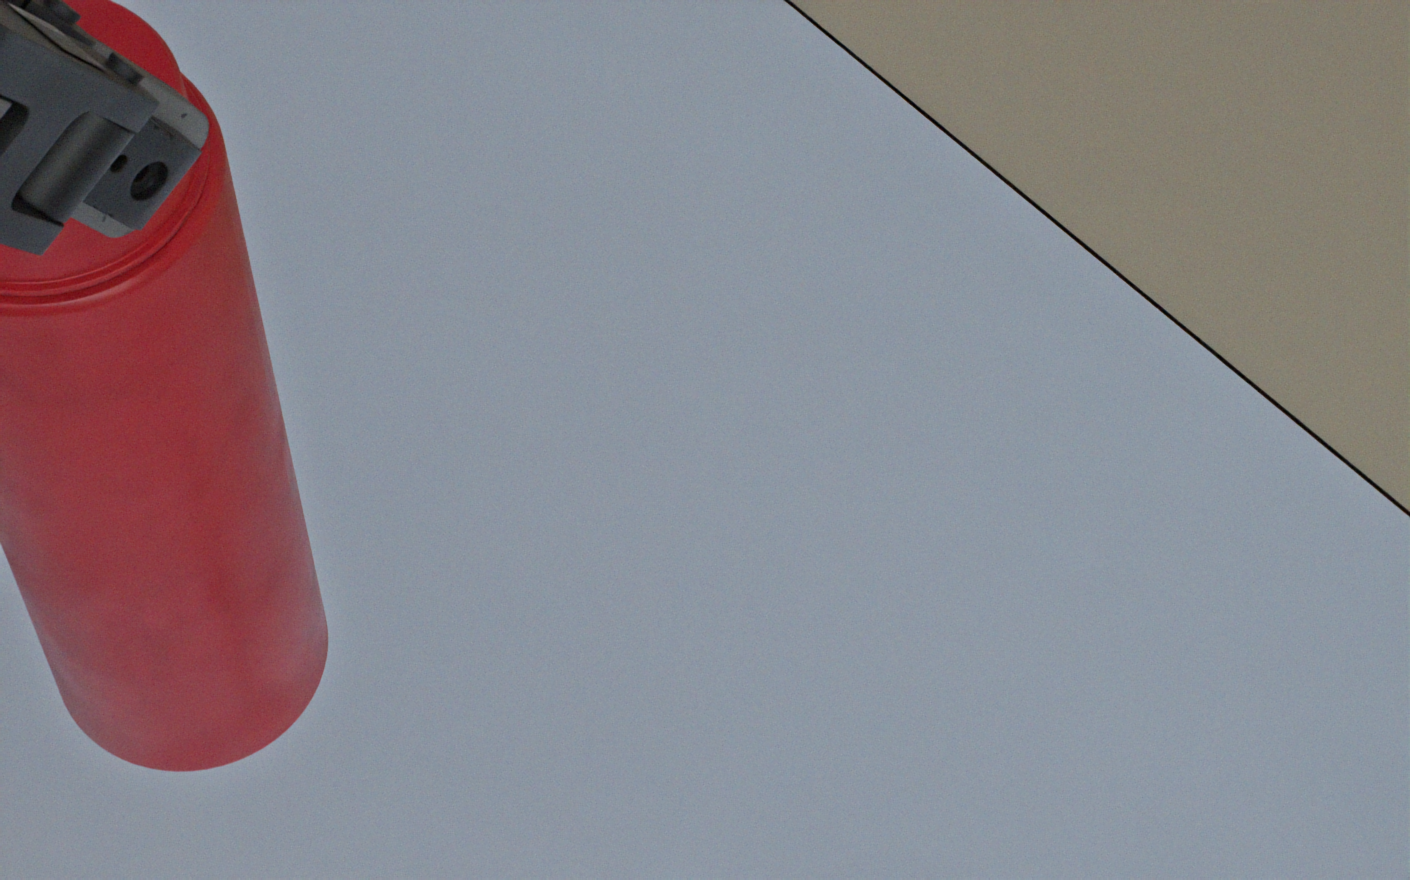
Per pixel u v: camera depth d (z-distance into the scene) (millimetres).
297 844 943
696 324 1147
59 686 568
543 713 996
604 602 1036
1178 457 1131
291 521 537
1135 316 1187
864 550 1072
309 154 1188
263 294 1125
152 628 526
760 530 1072
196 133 428
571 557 1049
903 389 1137
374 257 1149
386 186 1181
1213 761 1022
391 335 1119
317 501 1052
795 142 1238
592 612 1032
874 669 1031
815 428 1114
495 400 1101
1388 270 1090
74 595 518
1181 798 1008
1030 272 1198
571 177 1201
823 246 1192
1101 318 1183
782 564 1061
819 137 1242
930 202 1221
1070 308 1185
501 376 1111
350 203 1170
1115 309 1189
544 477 1076
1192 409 1152
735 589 1049
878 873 967
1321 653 1066
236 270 472
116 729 563
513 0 1282
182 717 555
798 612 1045
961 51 1232
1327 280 1116
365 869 939
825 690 1021
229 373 482
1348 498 1127
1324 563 1100
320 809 954
